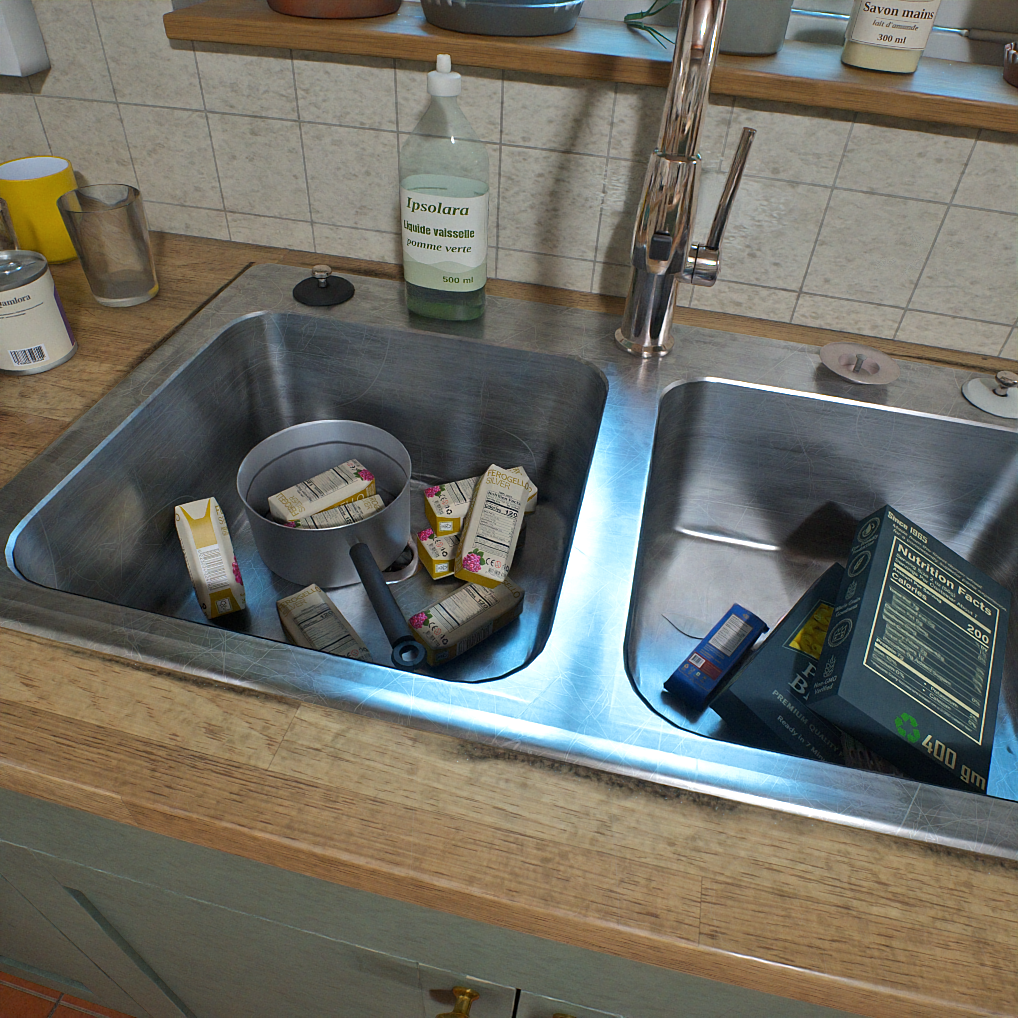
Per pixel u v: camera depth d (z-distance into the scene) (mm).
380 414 789
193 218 850
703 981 412
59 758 383
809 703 544
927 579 599
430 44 657
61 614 449
